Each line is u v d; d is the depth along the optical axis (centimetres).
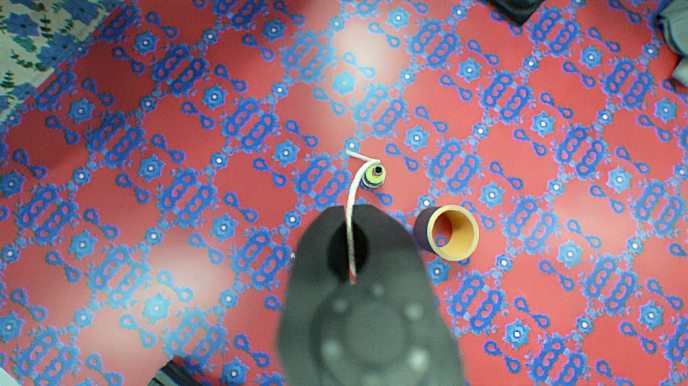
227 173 29.9
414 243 12.2
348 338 8.4
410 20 32.4
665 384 28.4
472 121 31.2
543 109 31.5
